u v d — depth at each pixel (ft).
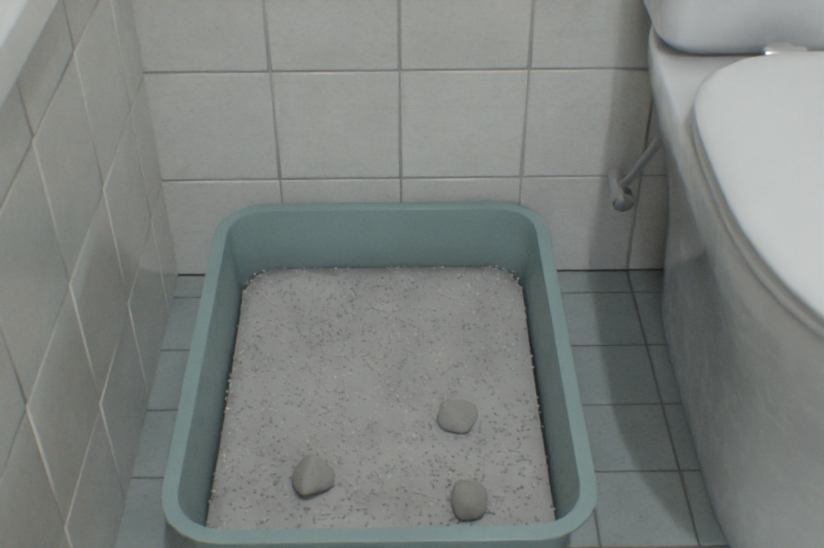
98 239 3.617
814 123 3.035
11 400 2.791
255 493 3.744
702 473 3.975
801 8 3.528
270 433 3.964
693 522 3.870
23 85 2.907
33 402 2.958
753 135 3.003
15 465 2.817
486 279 4.611
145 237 4.284
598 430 4.199
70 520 3.276
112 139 3.806
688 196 3.322
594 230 4.808
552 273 4.228
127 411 3.973
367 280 4.639
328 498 3.738
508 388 4.136
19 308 2.858
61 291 3.215
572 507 3.473
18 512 2.835
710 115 3.112
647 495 3.955
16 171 2.848
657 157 4.575
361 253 4.662
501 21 4.181
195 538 3.270
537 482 3.769
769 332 2.805
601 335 4.614
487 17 4.170
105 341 3.686
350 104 4.396
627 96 4.393
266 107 4.399
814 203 2.749
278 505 3.697
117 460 3.824
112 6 3.828
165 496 3.391
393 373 4.204
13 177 2.825
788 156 2.914
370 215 4.569
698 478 4.016
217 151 4.524
